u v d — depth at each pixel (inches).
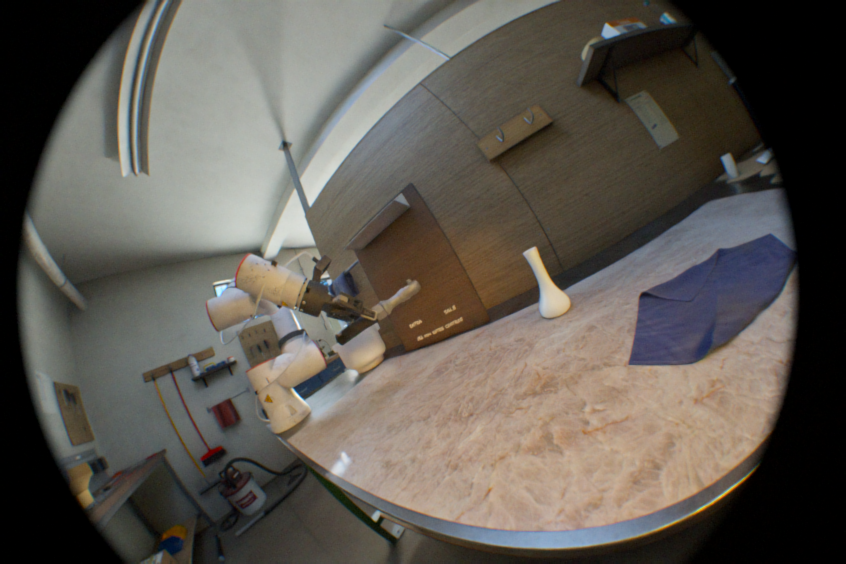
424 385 13.46
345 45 22.79
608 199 13.97
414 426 8.92
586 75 8.40
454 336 21.80
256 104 26.11
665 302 4.13
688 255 3.98
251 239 72.86
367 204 31.73
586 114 11.84
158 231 30.91
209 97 16.25
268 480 41.57
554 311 10.92
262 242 80.52
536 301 16.50
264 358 65.68
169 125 13.59
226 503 24.67
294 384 19.07
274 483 40.13
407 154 25.82
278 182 55.66
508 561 8.14
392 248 24.09
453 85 18.93
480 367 11.64
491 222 22.62
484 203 22.44
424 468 5.67
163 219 30.04
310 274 108.53
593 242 16.34
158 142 14.06
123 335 21.17
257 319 72.16
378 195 30.19
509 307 20.05
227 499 23.13
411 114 23.50
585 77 8.75
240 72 16.29
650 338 3.84
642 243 9.64
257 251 83.85
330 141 46.73
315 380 67.94
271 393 16.29
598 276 11.56
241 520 20.77
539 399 6.03
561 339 8.63
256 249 81.86
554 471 3.00
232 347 57.90
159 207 26.21
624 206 12.96
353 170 31.64
